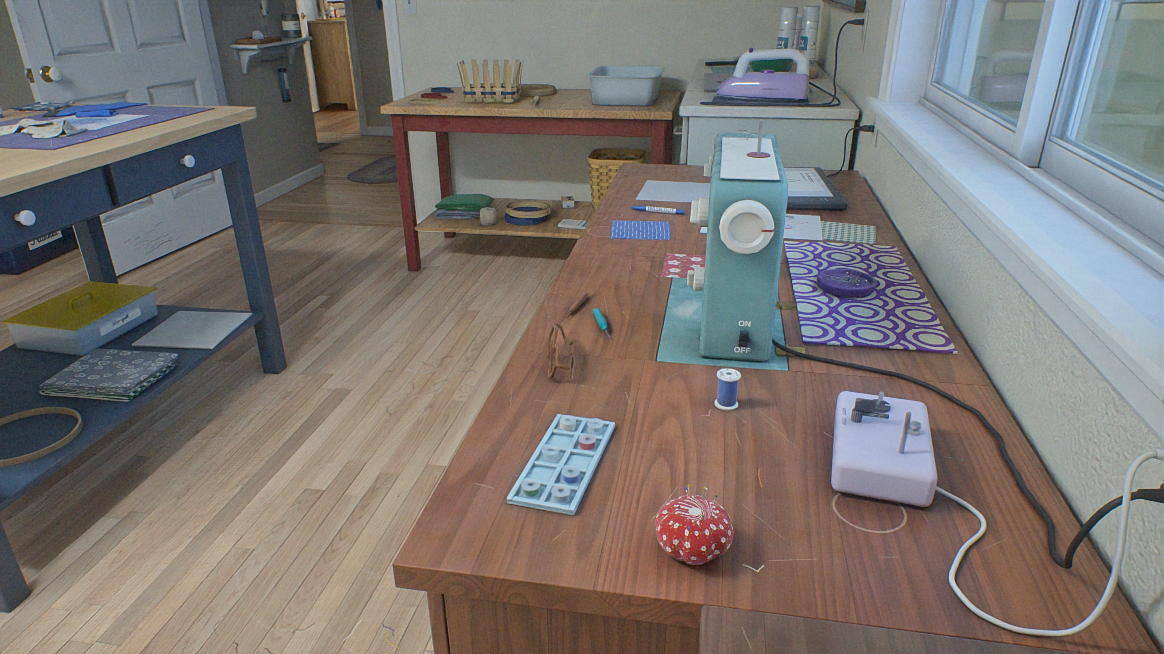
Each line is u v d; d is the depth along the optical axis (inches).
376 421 94.14
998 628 25.44
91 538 75.04
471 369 106.26
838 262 56.80
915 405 34.99
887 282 52.95
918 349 43.88
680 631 28.36
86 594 68.23
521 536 29.85
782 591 27.06
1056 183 45.45
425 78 150.08
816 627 22.53
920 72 72.43
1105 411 30.30
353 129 272.55
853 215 68.30
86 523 77.12
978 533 29.45
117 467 85.88
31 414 77.93
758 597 26.81
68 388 80.51
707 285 41.45
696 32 137.51
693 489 32.44
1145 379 24.79
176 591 68.44
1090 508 30.93
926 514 30.79
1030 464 33.81
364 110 258.77
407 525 76.30
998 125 52.82
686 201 72.92
